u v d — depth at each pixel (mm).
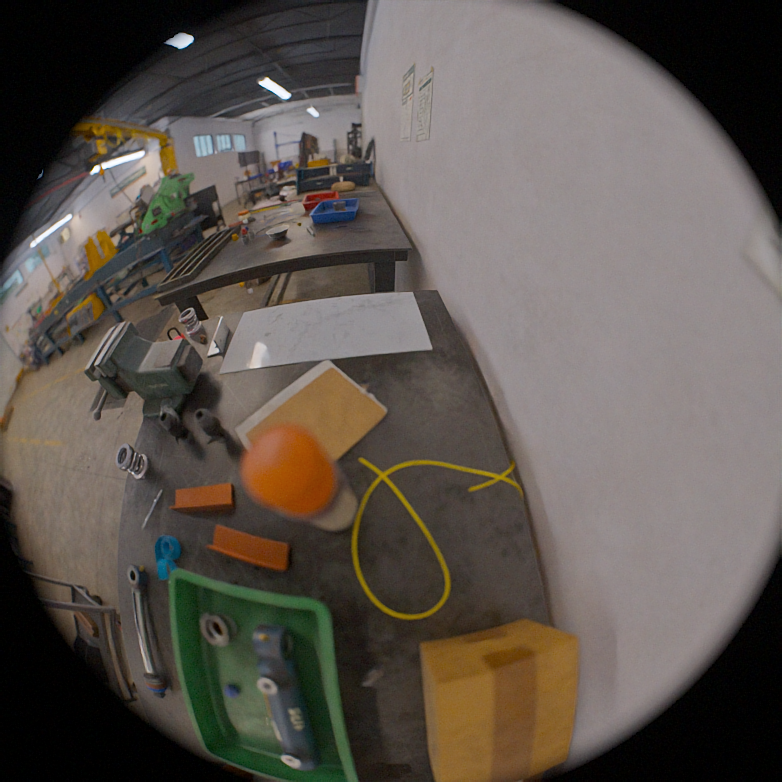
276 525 286
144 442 327
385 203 1256
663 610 73
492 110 233
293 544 273
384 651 192
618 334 184
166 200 1458
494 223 372
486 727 63
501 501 318
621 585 144
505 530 292
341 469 343
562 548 267
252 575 237
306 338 494
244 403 399
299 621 206
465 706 85
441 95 359
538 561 321
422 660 174
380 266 901
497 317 439
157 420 360
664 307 121
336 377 435
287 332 505
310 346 480
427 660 151
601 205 152
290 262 768
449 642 189
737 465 52
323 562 263
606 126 87
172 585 162
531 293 323
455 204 510
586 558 215
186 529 255
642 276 137
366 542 284
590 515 224
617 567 160
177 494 277
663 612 72
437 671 125
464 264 542
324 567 259
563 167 176
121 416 1258
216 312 2031
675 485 113
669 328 121
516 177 268
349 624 214
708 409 86
